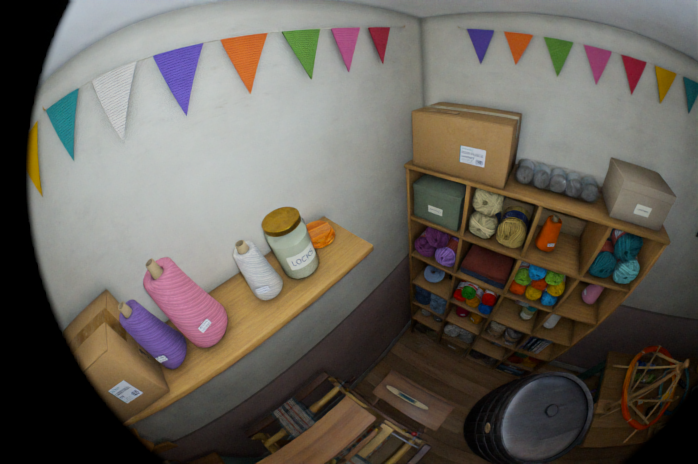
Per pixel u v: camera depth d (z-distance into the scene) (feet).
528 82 2.450
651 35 0.924
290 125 1.851
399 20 2.585
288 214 1.567
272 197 1.866
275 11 1.361
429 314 5.358
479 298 3.707
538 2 1.518
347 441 1.191
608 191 1.878
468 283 3.787
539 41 2.104
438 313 4.610
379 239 3.520
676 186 1.315
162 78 0.841
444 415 2.448
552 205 2.056
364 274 3.416
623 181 1.489
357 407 1.630
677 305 1.187
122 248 0.699
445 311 4.286
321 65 1.923
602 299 2.222
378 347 4.818
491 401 2.429
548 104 2.397
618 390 1.245
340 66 2.105
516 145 2.645
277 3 1.341
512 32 2.230
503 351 4.079
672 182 1.365
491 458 1.287
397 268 4.348
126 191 0.749
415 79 3.238
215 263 1.453
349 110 2.378
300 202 2.144
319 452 0.991
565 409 1.462
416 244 3.926
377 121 2.799
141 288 0.808
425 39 3.066
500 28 2.336
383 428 1.977
